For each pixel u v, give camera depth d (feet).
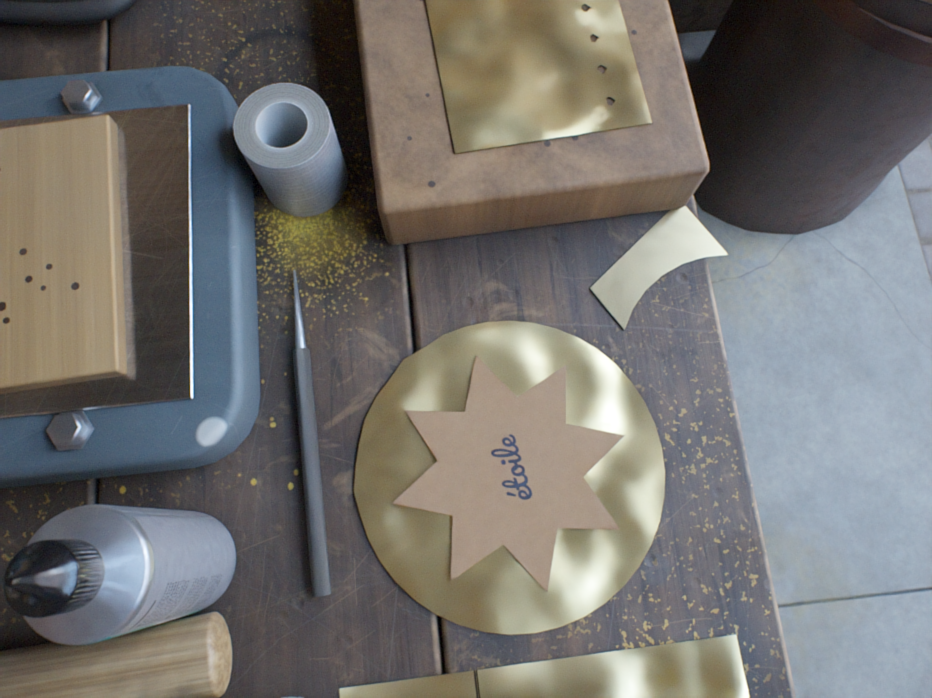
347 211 1.138
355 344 1.085
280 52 1.215
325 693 0.961
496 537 1.006
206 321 0.982
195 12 1.234
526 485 1.024
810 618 3.649
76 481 1.029
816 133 3.300
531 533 1.008
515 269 1.116
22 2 1.172
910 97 2.951
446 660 0.974
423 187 1.005
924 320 4.060
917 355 4.007
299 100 1.012
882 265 4.143
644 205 1.101
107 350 0.937
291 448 1.044
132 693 0.889
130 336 0.969
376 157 1.018
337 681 0.965
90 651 0.902
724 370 1.077
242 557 1.005
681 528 1.018
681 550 1.010
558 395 1.059
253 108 1.008
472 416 1.050
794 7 2.910
